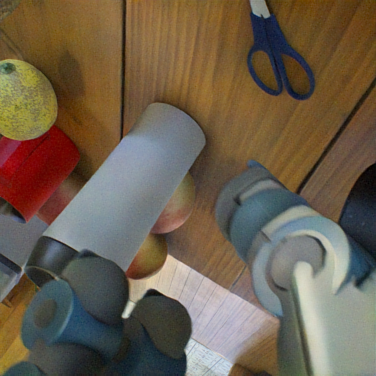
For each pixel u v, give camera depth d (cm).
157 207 51.9
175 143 52.9
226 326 399.1
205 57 46.1
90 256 18.7
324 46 38.6
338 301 13.4
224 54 44.7
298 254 14.5
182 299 402.5
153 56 49.7
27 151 67.4
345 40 37.3
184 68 48.7
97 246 47.7
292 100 44.8
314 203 55.1
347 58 38.4
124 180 50.4
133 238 49.9
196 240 78.6
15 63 59.4
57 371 16.4
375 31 35.5
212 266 83.4
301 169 51.7
